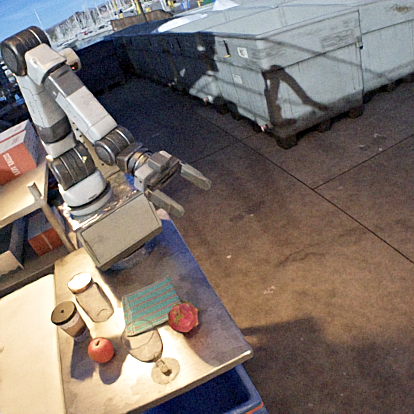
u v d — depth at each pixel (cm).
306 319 174.9
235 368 115.5
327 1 412.4
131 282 109.1
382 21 307.0
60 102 74.2
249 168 313.5
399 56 337.2
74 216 104.0
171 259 112.5
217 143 374.5
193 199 299.5
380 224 211.0
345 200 240.1
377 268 185.2
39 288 125.5
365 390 134.3
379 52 325.8
